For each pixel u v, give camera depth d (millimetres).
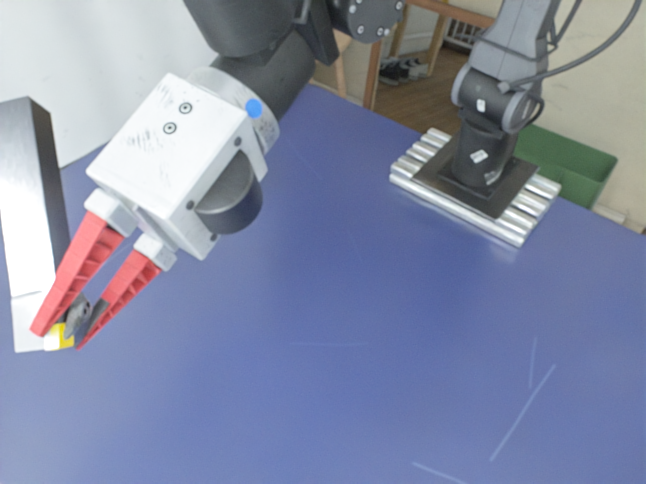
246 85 314
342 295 633
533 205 687
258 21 289
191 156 288
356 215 716
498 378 560
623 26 489
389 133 827
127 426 536
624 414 532
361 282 644
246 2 278
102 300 315
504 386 554
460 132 661
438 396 549
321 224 707
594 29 1368
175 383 565
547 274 646
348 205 729
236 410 544
